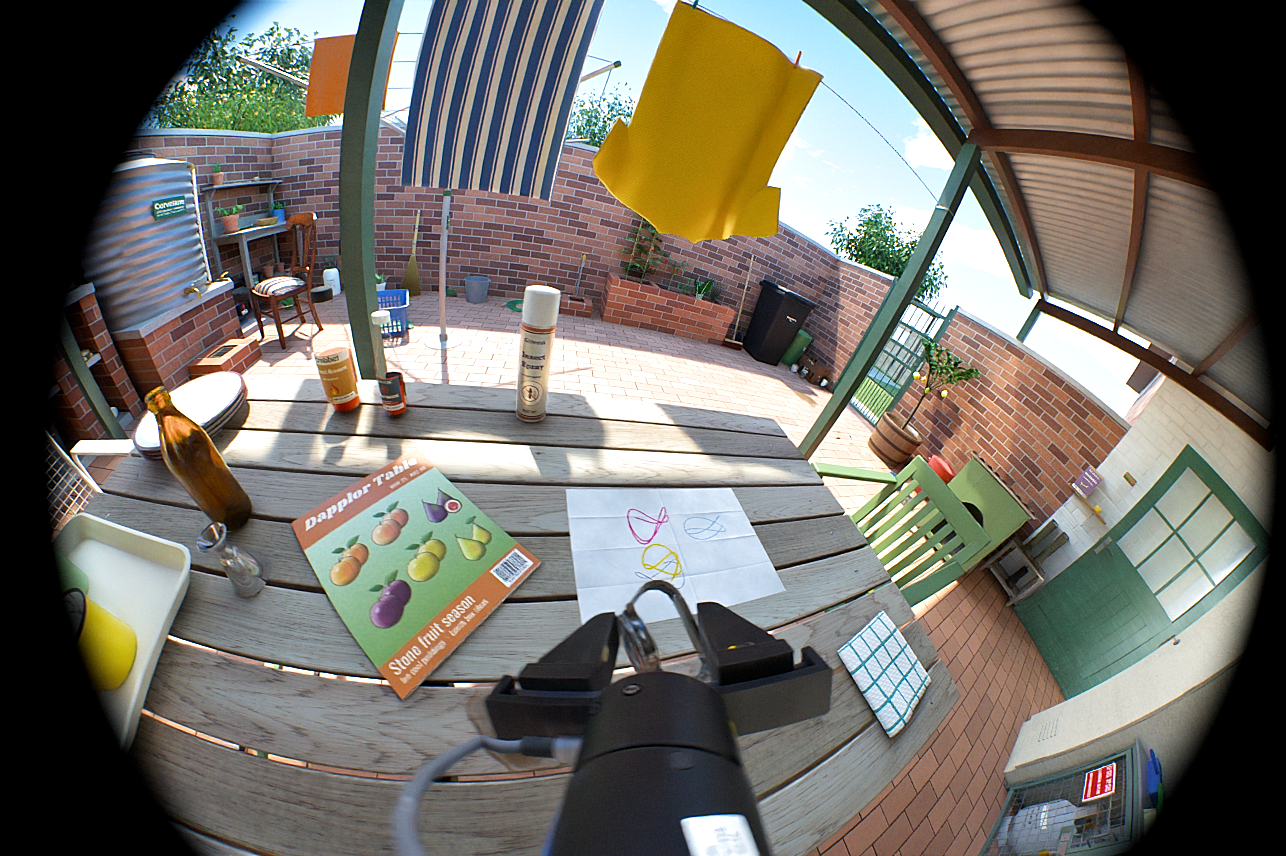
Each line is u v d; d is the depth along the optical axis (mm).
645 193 736
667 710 78
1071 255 850
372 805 101
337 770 332
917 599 592
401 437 406
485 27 299
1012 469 1908
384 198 1939
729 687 103
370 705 162
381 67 270
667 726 71
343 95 419
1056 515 1482
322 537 242
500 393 566
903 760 231
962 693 985
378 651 197
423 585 265
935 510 1954
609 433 576
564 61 425
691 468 571
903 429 2813
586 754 66
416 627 231
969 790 570
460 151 514
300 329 1573
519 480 426
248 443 259
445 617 251
